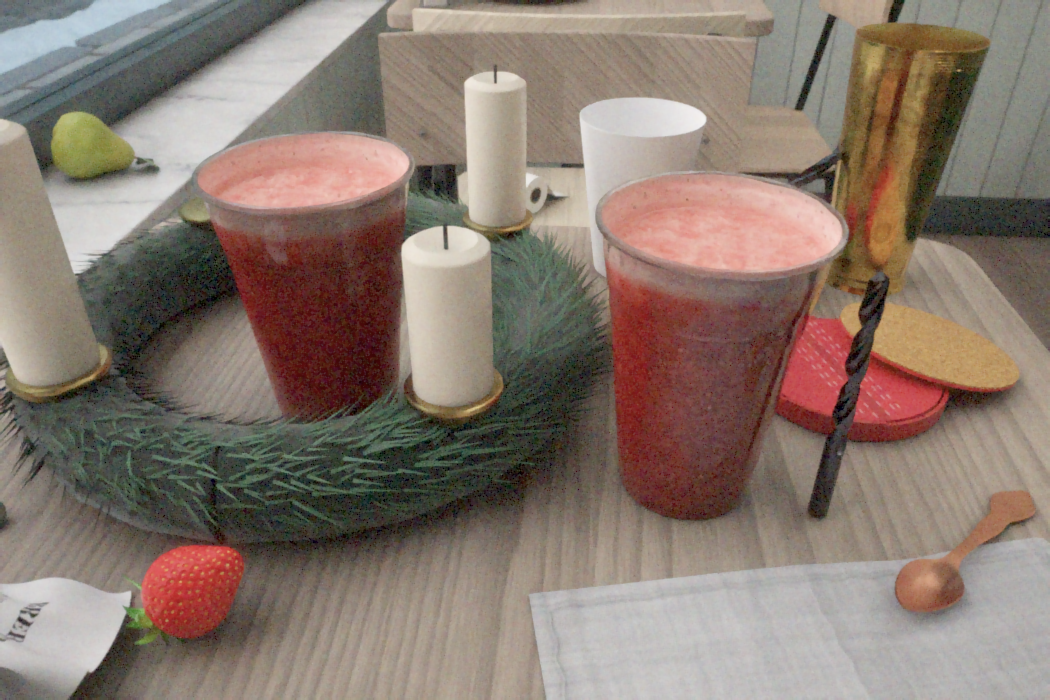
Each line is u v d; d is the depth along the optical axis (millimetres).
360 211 350
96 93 1125
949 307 543
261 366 485
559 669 313
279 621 333
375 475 344
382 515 356
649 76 917
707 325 308
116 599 339
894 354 458
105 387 383
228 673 313
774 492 396
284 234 345
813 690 306
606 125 565
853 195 527
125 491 344
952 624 330
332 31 1659
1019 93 2145
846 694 304
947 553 362
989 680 309
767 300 300
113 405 369
